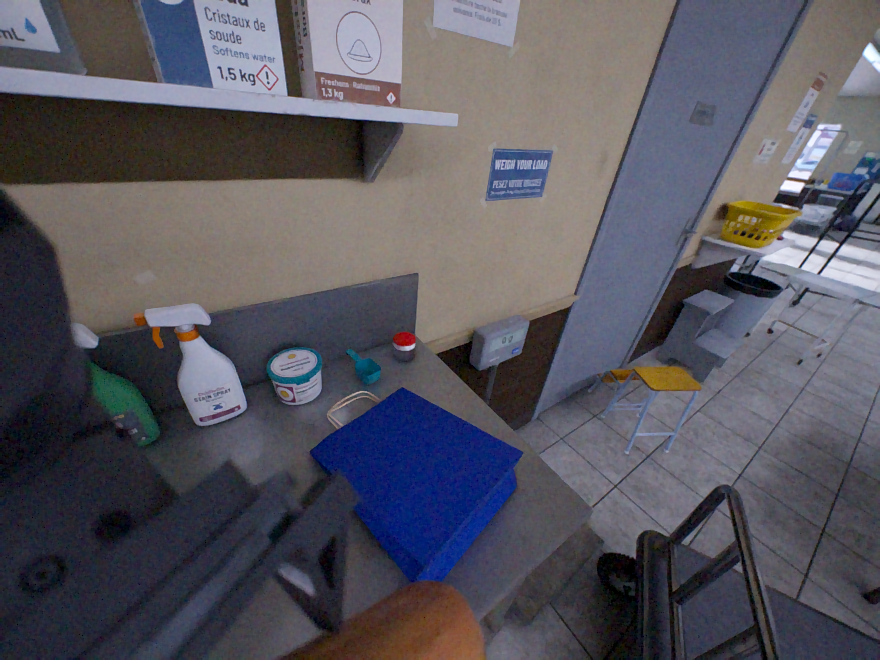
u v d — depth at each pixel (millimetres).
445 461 558
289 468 604
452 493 501
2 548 87
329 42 453
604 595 1223
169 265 578
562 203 1106
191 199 550
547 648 1086
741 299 2525
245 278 659
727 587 1021
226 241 609
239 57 411
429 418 656
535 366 1604
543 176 991
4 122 410
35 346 68
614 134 1082
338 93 488
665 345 2486
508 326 1140
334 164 648
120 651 86
